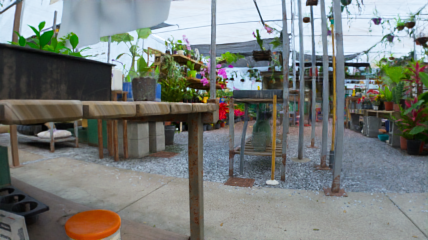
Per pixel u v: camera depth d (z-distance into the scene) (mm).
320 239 827
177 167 1965
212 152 2656
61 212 669
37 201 624
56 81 225
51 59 216
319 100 8137
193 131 573
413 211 947
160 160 2207
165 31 7913
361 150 2632
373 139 3501
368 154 2385
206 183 1562
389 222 884
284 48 1557
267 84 15496
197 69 7312
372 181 1472
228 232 920
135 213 1060
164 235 604
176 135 4121
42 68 207
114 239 424
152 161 2147
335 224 935
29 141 2931
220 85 7010
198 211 580
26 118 145
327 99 1865
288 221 1001
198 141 572
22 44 257
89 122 2788
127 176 1648
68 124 3241
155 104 325
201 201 591
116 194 1284
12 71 175
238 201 1254
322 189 1402
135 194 1308
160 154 2463
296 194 1334
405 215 932
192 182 581
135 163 2051
